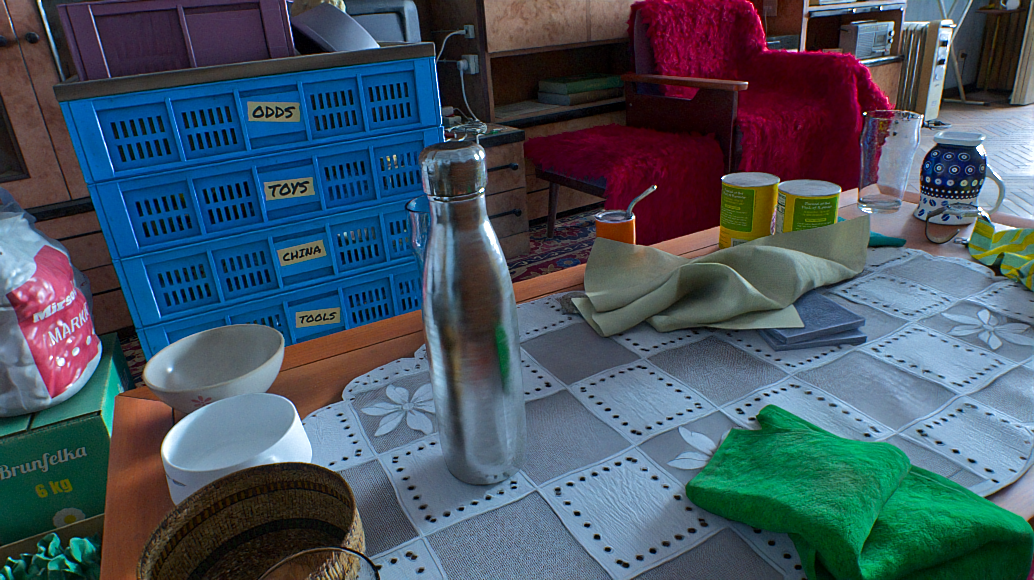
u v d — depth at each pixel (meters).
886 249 0.883
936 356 0.632
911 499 0.446
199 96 1.025
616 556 0.436
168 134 1.027
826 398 0.579
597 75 2.778
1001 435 0.515
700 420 0.572
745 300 0.690
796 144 2.292
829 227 0.816
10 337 0.868
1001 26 4.688
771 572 0.417
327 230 1.196
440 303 0.447
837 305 0.714
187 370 0.652
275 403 0.566
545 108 2.590
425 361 0.696
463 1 2.284
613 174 1.995
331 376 0.686
